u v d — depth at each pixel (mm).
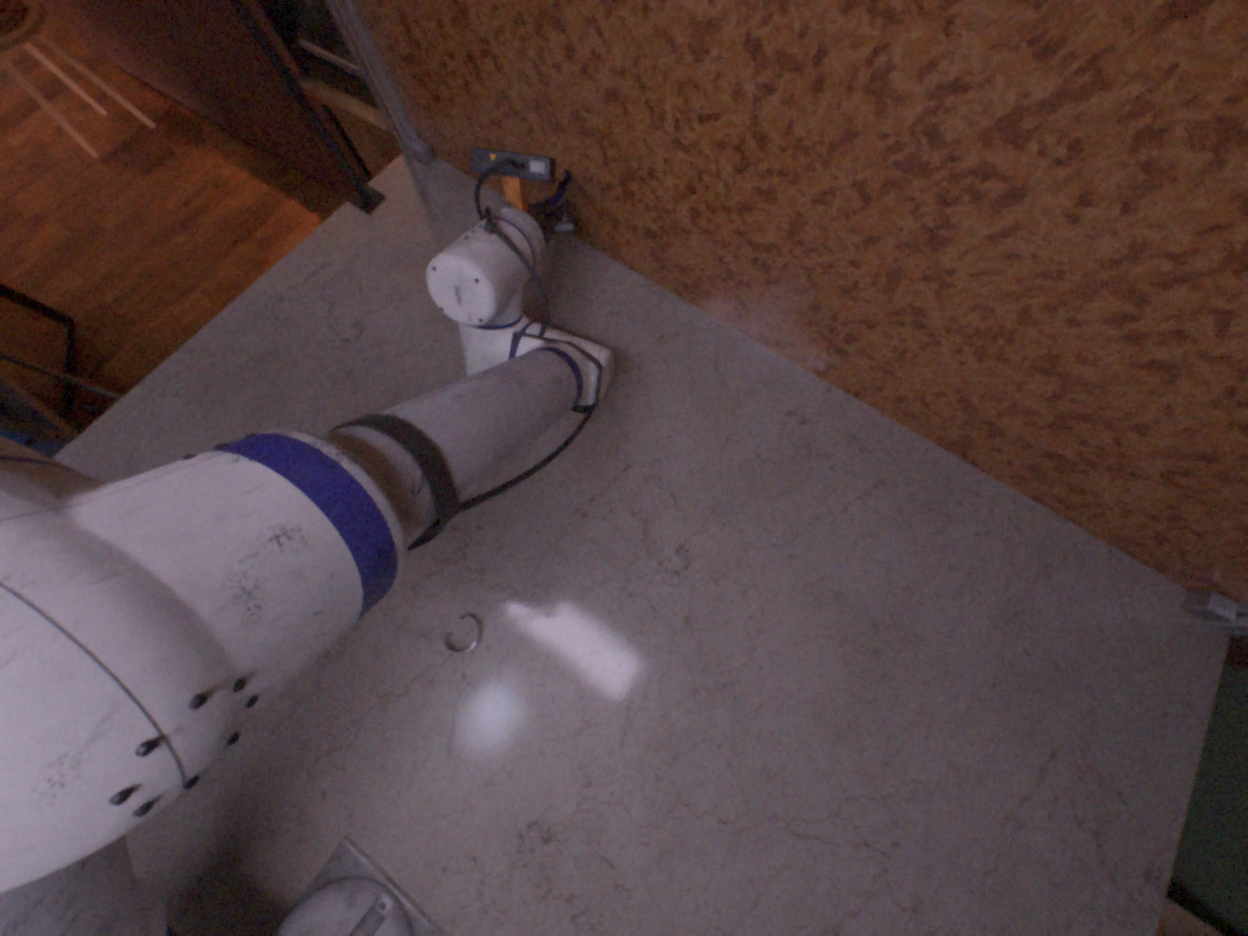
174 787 160
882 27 392
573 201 847
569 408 567
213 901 595
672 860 609
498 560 733
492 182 959
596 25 544
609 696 671
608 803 629
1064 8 326
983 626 702
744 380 836
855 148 484
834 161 508
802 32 429
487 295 535
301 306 887
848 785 636
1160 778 639
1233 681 1114
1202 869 988
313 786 635
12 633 128
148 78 2008
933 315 591
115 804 140
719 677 679
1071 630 700
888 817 624
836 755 647
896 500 765
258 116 1681
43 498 165
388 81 868
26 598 133
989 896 597
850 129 472
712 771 641
